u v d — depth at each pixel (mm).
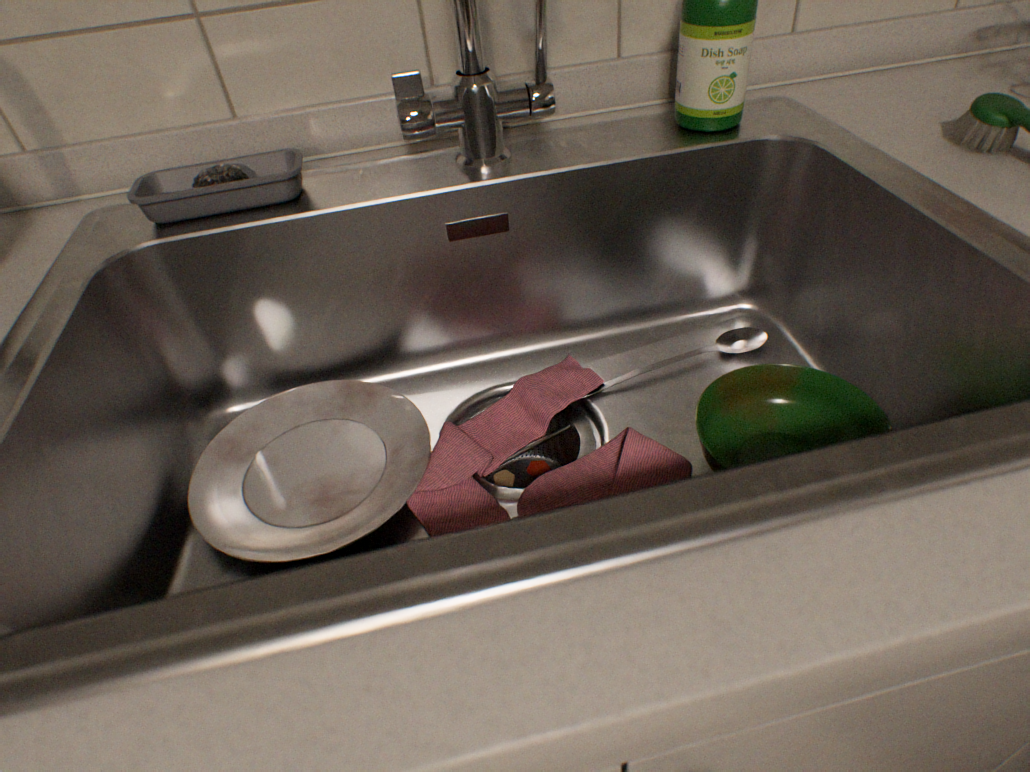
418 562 293
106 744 246
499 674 255
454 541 300
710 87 600
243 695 256
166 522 542
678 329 715
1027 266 424
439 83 666
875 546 282
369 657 264
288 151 607
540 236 632
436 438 623
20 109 600
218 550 543
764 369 569
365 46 629
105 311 531
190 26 587
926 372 515
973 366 469
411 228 599
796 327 680
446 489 570
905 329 530
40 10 556
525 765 249
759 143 619
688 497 308
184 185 605
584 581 282
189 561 536
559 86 677
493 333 689
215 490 571
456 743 237
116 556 464
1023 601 258
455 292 650
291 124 644
